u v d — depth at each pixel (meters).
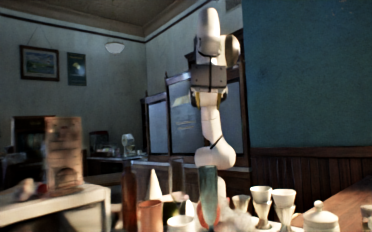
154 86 7.664
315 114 1.820
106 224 0.839
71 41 6.587
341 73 1.687
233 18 5.282
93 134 6.359
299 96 1.906
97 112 6.900
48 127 0.796
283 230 0.834
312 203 1.846
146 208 0.848
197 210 0.911
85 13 6.683
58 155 0.812
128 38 7.628
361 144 1.610
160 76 7.404
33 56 5.983
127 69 7.563
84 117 6.672
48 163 0.789
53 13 6.310
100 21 7.046
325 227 0.705
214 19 0.937
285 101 1.991
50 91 6.195
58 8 6.282
